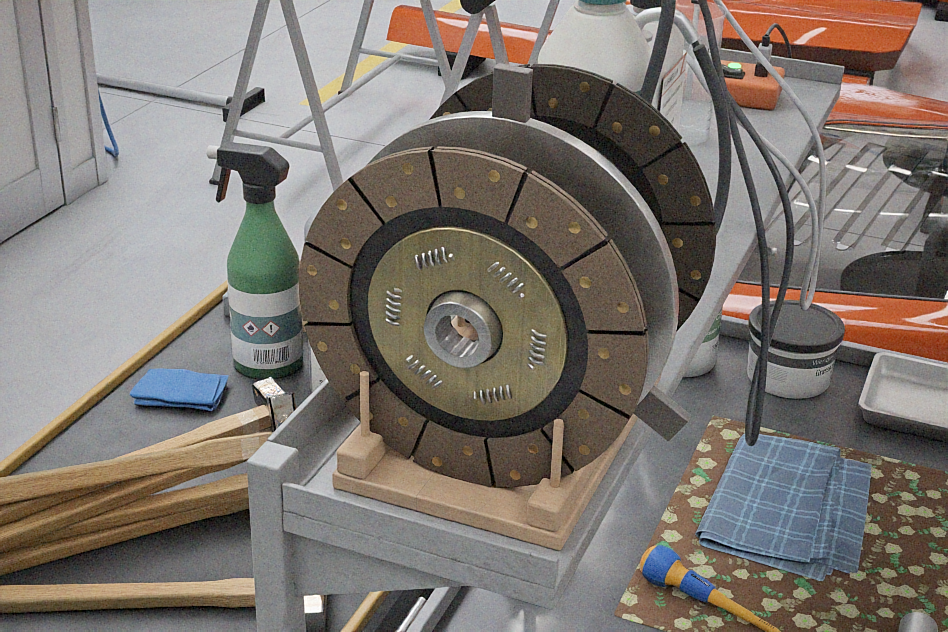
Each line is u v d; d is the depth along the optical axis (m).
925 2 6.012
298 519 0.856
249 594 1.324
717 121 1.099
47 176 3.993
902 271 3.685
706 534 1.368
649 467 1.483
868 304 2.353
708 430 1.544
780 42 4.947
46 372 3.312
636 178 0.903
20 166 3.895
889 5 5.166
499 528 0.840
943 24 5.754
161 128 4.622
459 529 0.847
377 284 0.828
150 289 3.673
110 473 1.361
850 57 4.918
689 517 1.409
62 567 1.383
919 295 3.534
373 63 5.210
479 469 0.860
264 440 1.399
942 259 3.464
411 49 5.356
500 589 0.817
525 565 0.802
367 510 0.831
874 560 1.356
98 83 4.966
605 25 1.010
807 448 1.494
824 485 1.438
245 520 1.452
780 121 1.432
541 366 0.808
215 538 1.426
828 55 4.936
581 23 1.014
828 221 4.119
